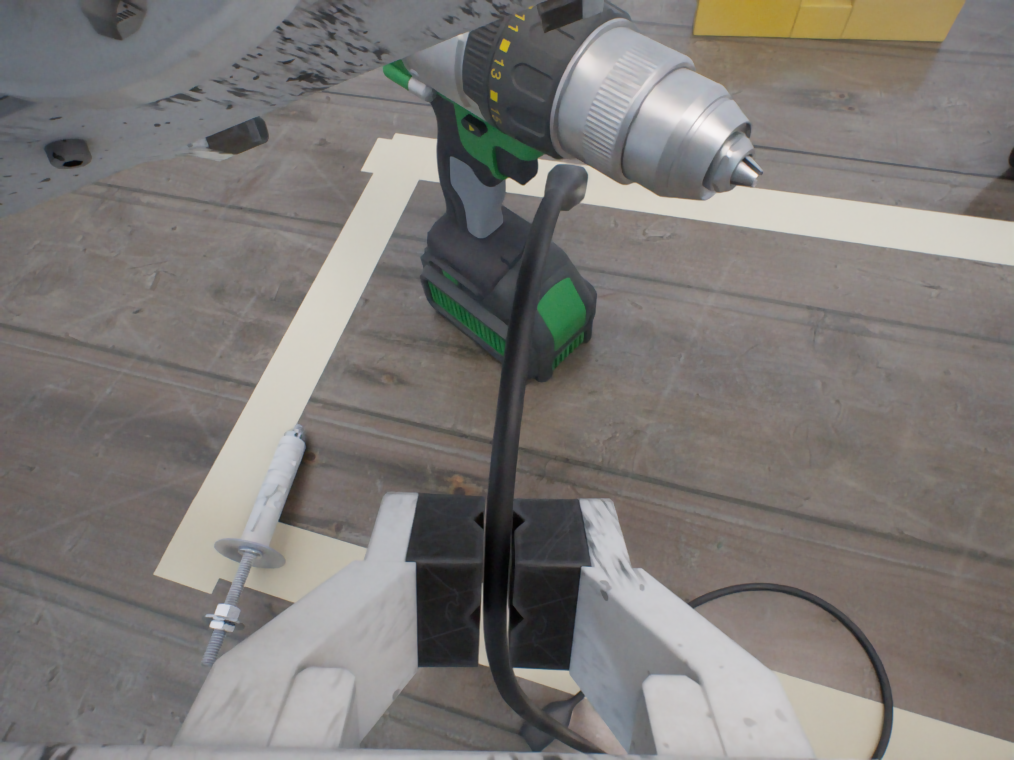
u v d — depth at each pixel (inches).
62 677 13.19
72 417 16.25
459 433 15.14
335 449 15.20
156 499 14.96
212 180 20.11
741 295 16.37
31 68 2.31
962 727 11.48
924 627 12.32
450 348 16.32
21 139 3.75
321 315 17.16
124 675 13.11
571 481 14.33
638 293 16.66
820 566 13.02
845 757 11.41
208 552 14.22
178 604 13.72
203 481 15.08
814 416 14.60
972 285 15.95
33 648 13.53
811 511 13.57
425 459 14.89
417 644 3.26
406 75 10.37
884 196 17.56
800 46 20.89
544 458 14.65
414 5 3.66
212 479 15.07
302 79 4.19
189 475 15.19
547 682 12.39
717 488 13.98
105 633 13.55
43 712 12.89
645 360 15.68
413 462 14.87
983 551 12.90
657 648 2.64
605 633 2.96
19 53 2.30
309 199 19.34
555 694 12.28
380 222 18.62
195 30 2.21
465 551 3.13
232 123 4.60
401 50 4.24
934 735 11.45
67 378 16.86
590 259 17.34
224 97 4.08
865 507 13.52
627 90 7.85
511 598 3.44
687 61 8.09
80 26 2.25
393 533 3.22
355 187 19.43
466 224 13.94
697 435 14.62
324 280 17.74
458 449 14.94
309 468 15.02
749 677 2.43
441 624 3.21
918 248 16.61
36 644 13.56
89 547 14.52
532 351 14.41
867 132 18.78
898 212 17.24
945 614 12.40
